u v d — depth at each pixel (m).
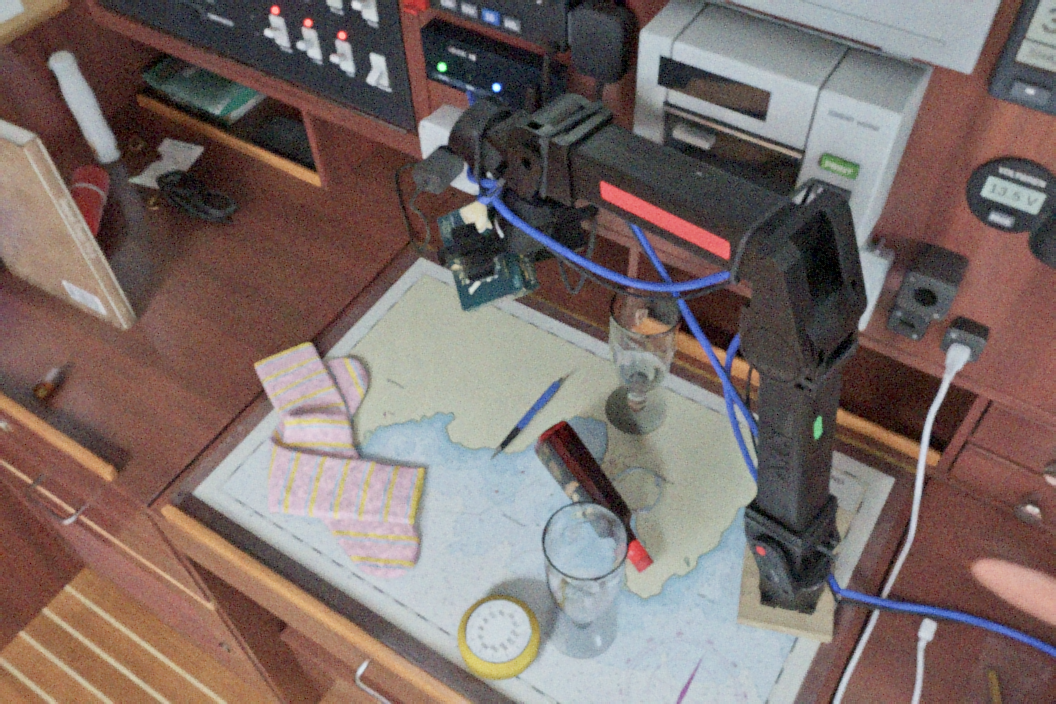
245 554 0.985
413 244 1.274
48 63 1.305
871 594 0.968
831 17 0.724
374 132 1.196
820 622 0.933
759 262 0.633
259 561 0.983
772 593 0.925
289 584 0.963
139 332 1.206
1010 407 0.927
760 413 0.765
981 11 0.659
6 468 1.469
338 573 0.996
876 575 0.981
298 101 1.241
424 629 0.955
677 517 1.027
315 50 1.140
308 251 1.290
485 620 0.926
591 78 0.936
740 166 0.887
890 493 1.040
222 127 1.462
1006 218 0.776
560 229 0.955
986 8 0.656
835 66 0.738
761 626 0.938
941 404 1.108
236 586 1.089
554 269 1.258
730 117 0.781
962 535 1.003
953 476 1.041
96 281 1.133
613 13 0.837
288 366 1.159
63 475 1.213
